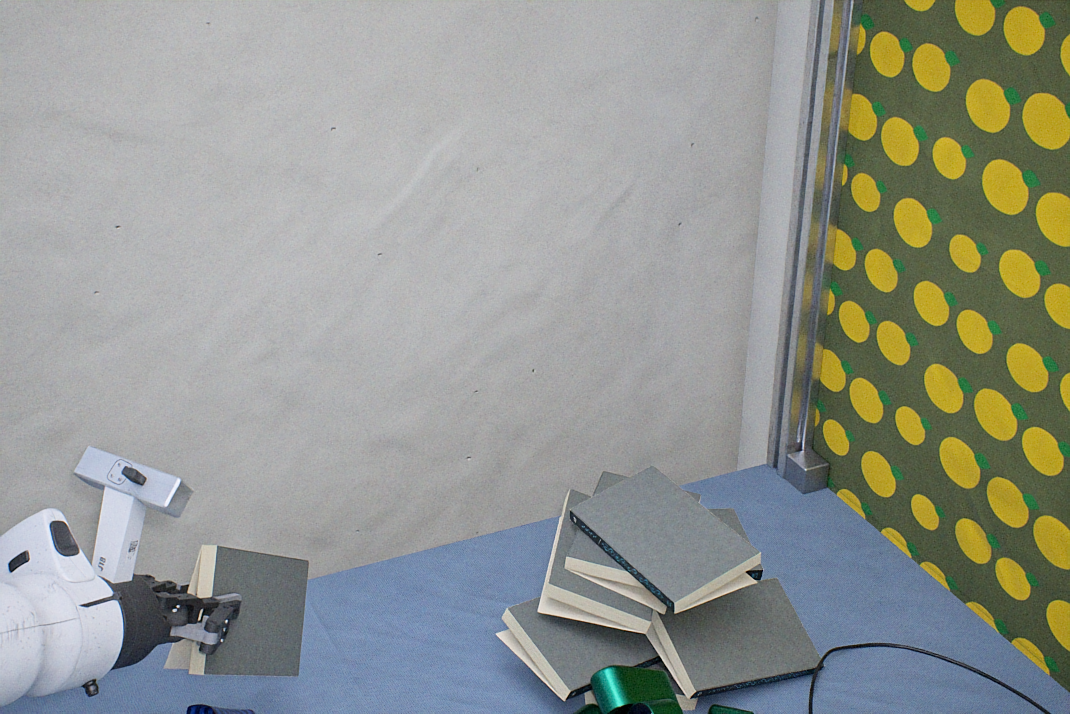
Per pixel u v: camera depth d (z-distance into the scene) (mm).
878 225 1747
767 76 2000
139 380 1819
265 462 1937
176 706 1569
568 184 1946
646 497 1599
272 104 1741
